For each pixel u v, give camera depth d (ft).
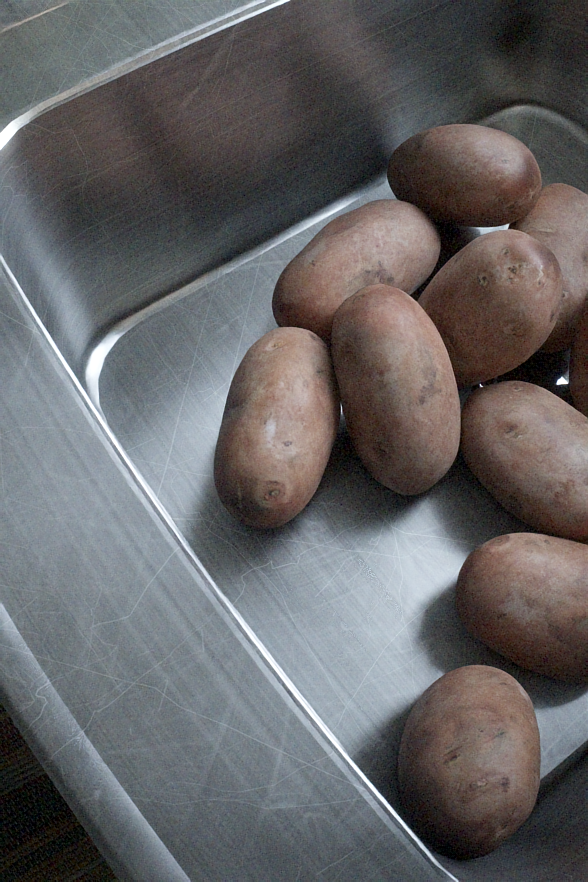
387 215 1.635
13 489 0.930
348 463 1.553
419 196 1.715
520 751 1.014
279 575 1.430
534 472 1.361
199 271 1.753
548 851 0.924
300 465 1.354
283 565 1.440
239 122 1.539
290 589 1.416
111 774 0.752
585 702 1.293
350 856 0.710
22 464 0.948
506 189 1.578
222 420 1.458
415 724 1.144
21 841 2.908
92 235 1.497
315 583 1.423
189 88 1.413
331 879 0.696
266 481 1.329
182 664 0.828
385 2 1.563
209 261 1.752
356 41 1.586
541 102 2.048
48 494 0.929
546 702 1.296
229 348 1.679
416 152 1.703
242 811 0.737
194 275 1.750
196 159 1.534
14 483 0.934
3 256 1.215
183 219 1.619
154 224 1.578
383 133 1.830
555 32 1.902
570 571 1.257
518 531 1.482
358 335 1.393
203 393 1.623
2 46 1.325
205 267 1.757
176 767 0.762
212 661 0.832
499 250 1.427
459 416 1.437
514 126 2.031
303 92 1.591
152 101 1.382
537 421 1.405
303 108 1.620
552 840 0.959
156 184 1.513
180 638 0.844
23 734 0.772
